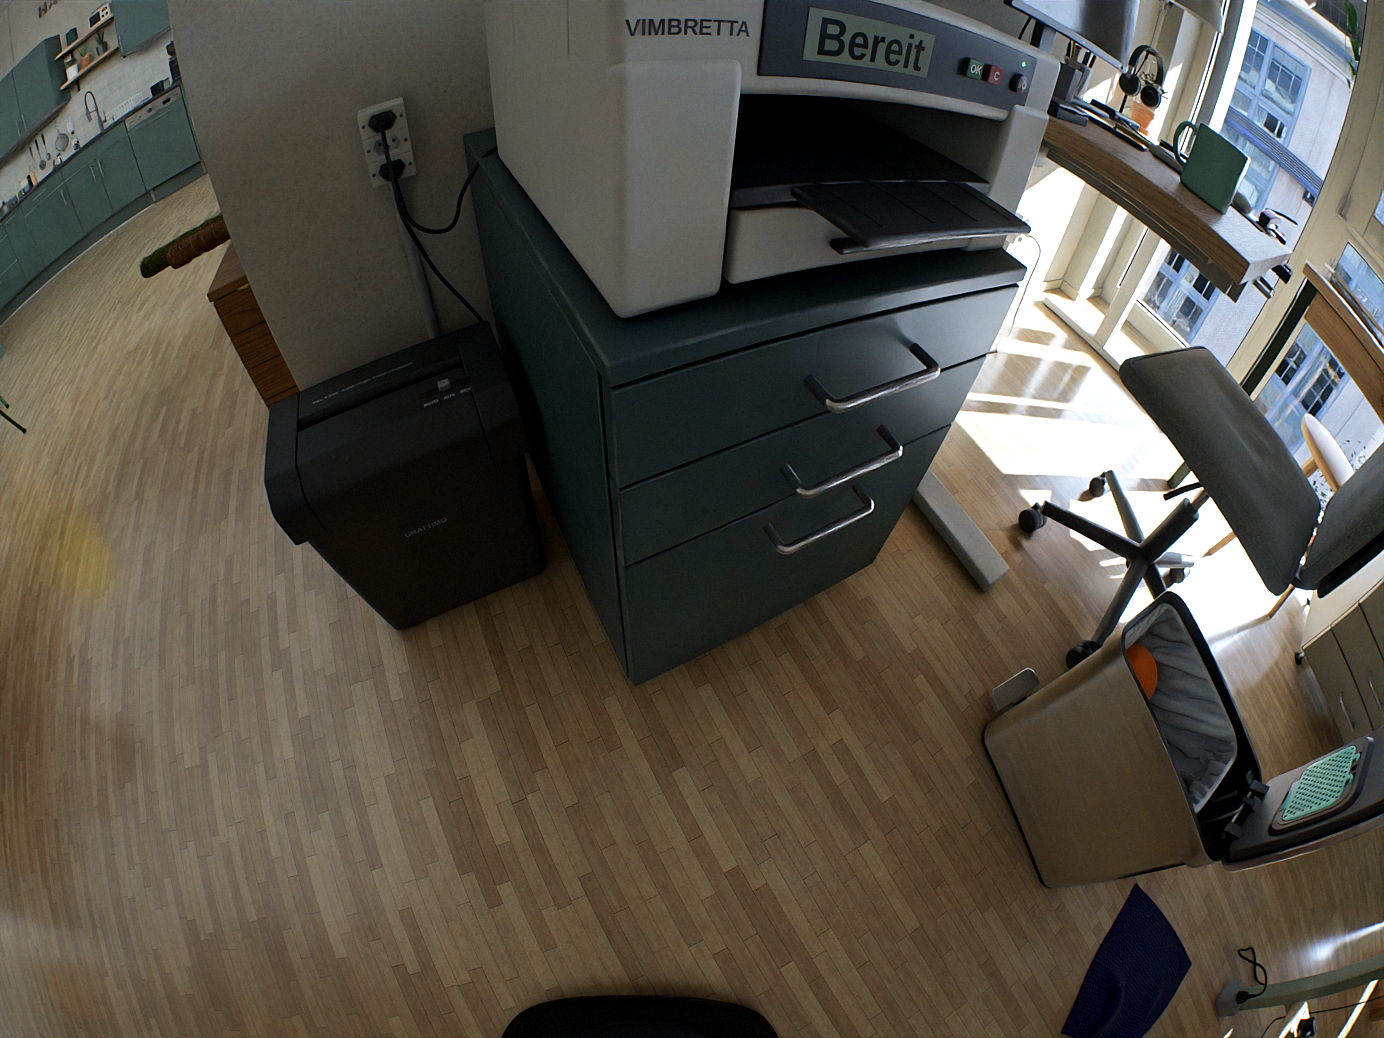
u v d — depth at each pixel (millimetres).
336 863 572
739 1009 500
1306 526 444
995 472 1078
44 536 793
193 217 2083
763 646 831
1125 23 552
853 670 811
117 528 850
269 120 418
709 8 184
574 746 724
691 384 333
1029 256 1449
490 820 649
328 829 600
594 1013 495
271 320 609
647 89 203
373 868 580
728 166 255
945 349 456
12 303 1834
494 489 671
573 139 263
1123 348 1502
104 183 2032
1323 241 678
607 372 294
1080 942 512
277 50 359
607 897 601
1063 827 549
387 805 639
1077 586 911
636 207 250
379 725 709
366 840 603
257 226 505
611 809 674
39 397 1158
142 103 1877
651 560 473
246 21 306
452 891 581
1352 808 134
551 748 719
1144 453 1172
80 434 1030
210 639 742
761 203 282
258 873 530
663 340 303
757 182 278
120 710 613
